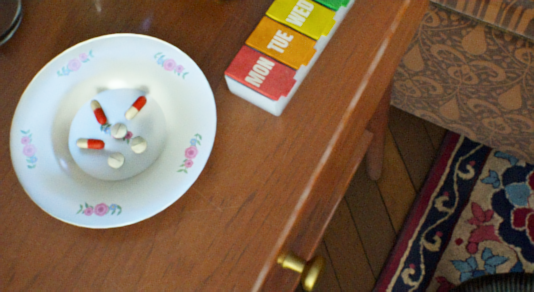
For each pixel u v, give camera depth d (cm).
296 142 46.7
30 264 45.2
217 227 45.0
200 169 44.6
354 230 103.7
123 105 48.2
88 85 48.3
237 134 47.3
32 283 44.8
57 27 51.9
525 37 75.8
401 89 98.8
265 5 51.0
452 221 102.2
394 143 108.2
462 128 100.1
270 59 46.3
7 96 50.1
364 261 101.8
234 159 46.7
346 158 56.9
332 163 51.5
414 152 107.4
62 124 47.5
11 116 49.5
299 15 47.4
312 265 49.5
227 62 49.5
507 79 83.2
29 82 50.4
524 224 101.1
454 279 99.1
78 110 48.3
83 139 46.5
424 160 106.8
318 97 47.8
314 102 47.7
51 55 51.1
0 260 45.5
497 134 96.5
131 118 47.1
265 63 46.3
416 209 103.3
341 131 47.0
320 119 47.2
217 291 43.5
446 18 78.3
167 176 44.8
